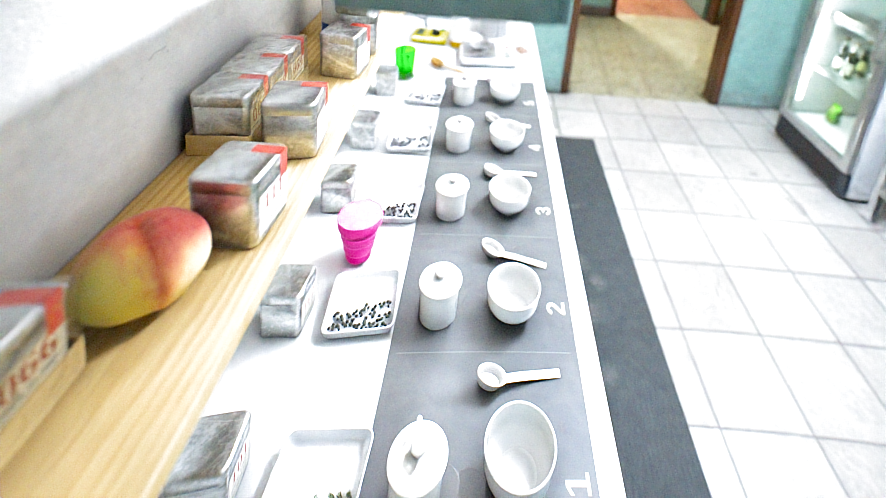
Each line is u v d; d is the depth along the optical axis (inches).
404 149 52.30
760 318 83.47
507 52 75.57
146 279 17.39
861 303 89.73
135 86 22.39
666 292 84.92
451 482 28.75
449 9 12.82
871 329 85.48
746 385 73.64
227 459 26.26
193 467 26.00
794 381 75.42
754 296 87.06
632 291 83.96
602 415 32.38
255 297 19.43
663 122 134.32
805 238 101.57
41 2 17.75
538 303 38.41
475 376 33.37
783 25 141.18
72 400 16.31
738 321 82.29
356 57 33.75
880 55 104.51
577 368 34.59
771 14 139.84
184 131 26.28
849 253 99.89
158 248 17.62
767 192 112.90
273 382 32.23
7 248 17.95
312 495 27.83
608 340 75.92
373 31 37.25
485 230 44.16
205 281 19.71
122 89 21.67
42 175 18.68
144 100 23.05
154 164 24.34
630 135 126.36
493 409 31.87
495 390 32.58
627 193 105.84
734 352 77.58
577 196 102.78
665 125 133.03
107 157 21.41
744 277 90.30
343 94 32.31
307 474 28.51
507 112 62.21
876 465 68.36
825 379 76.57
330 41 33.31
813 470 66.38
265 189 20.90
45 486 14.70
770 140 133.22
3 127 17.09
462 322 36.41
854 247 101.60
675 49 183.83
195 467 26.00
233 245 20.90
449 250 41.82
